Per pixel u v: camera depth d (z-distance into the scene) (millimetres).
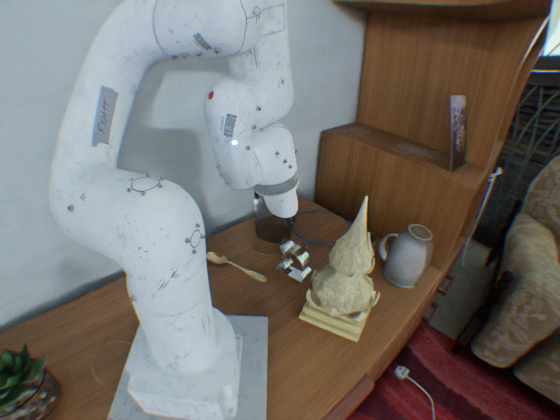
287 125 713
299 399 347
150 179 222
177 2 210
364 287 407
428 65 650
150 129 484
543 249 901
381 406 884
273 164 432
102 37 235
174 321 248
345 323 424
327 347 420
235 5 205
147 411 288
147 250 202
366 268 390
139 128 469
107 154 272
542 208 1092
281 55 323
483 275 1458
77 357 367
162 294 225
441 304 1301
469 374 949
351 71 794
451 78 617
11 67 291
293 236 659
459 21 543
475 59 552
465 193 548
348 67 777
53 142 373
